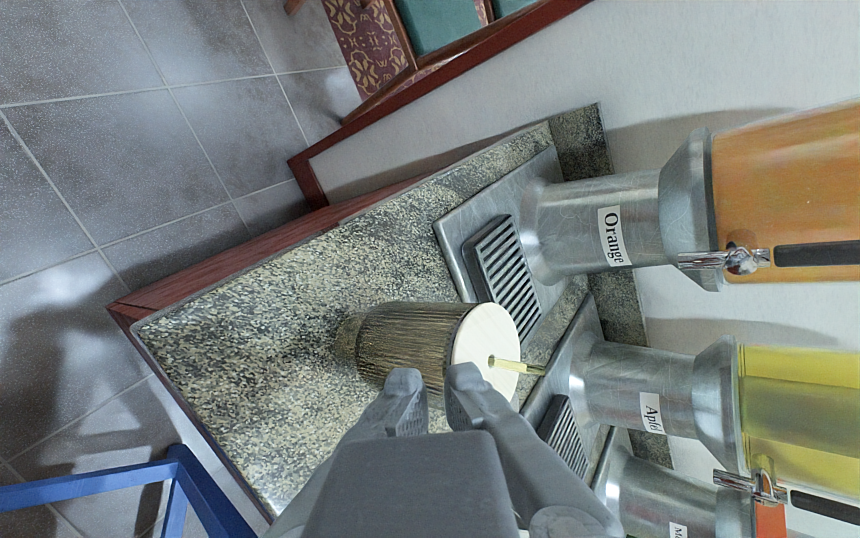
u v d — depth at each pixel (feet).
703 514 1.901
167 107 3.119
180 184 3.156
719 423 1.407
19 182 2.468
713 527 1.856
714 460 2.462
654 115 1.750
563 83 1.925
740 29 1.444
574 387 1.850
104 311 2.746
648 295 2.194
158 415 2.950
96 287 2.721
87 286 2.686
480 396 0.495
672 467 2.548
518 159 1.675
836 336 1.727
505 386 0.681
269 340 0.793
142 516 2.839
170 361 0.661
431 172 2.515
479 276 1.237
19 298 2.438
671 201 1.196
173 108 3.151
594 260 1.476
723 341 1.557
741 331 1.972
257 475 0.759
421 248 1.164
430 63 3.307
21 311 2.441
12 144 2.455
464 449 0.209
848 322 1.675
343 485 0.189
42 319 2.509
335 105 4.380
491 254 1.375
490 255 1.369
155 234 3.005
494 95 2.186
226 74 3.487
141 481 2.505
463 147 2.494
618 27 1.674
